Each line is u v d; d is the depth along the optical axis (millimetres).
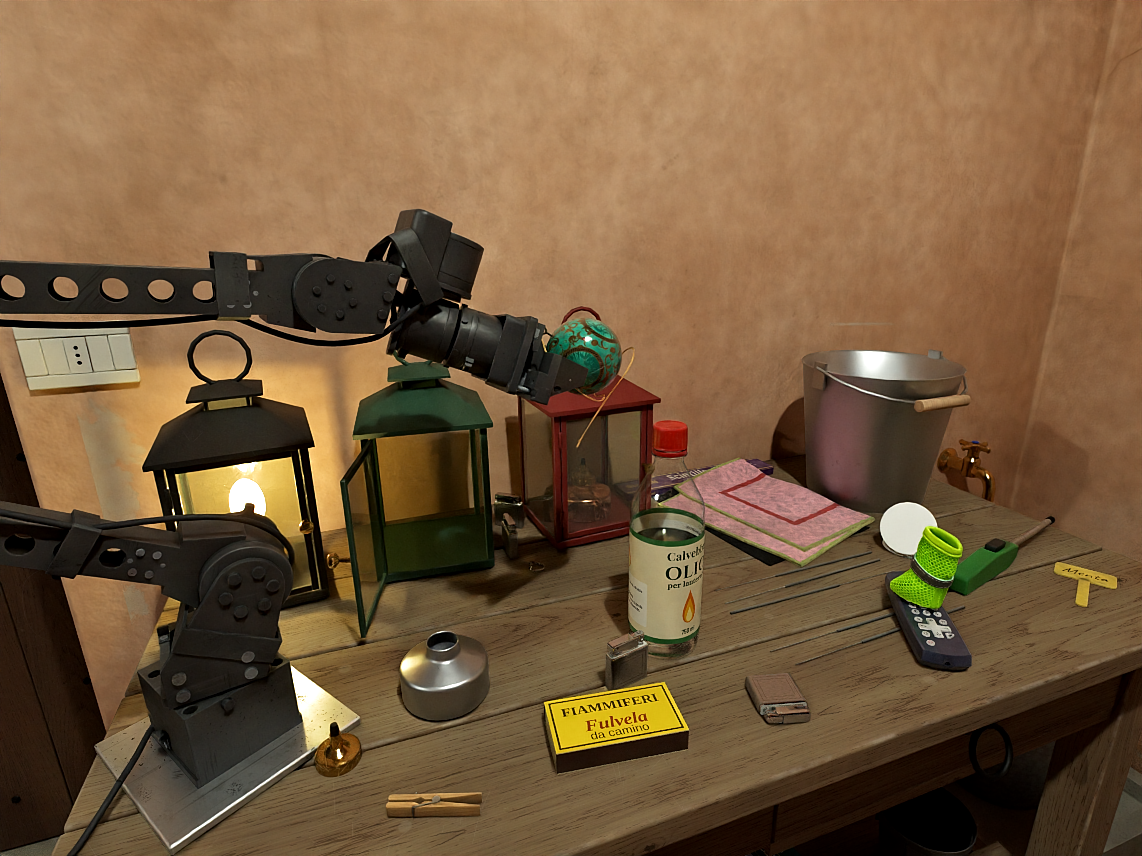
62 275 405
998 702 591
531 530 936
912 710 576
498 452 1019
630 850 471
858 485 965
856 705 583
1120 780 816
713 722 566
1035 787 1250
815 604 741
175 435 668
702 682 616
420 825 472
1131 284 1240
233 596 489
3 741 1204
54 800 1268
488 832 465
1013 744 712
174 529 669
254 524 510
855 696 594
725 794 494
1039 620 704
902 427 910
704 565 831
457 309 552
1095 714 765
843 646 666
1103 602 735
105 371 794
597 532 892
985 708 586
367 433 727
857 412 925
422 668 579
